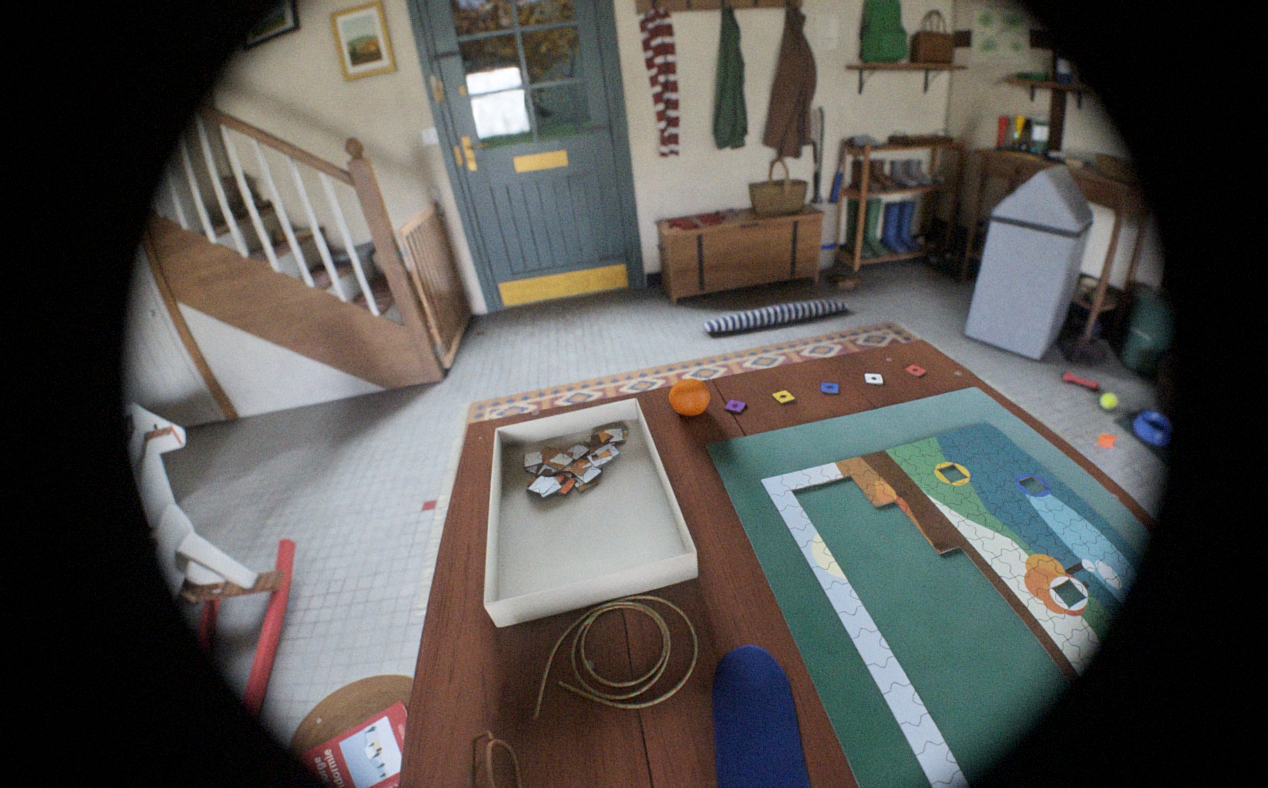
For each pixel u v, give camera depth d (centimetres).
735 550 49.5
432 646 42.6
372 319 212.6
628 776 32.1
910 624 39.6
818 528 50.4
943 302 256.2
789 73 252.1
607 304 301.3
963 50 263.1
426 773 32.4
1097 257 212.1
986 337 210.7
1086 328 198.8
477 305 305.9
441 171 260.4
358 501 162.8
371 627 118.3
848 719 33.6
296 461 186.8
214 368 207.6
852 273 306.3
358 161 176.7
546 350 252.7
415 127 245.6
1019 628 37.1
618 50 244.3
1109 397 158.5
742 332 247.9
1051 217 168.2
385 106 236.7
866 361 79.4
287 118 227.5
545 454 64.7
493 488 56.0
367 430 202.5
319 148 239.6
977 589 41.3
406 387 233.0
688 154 281.6
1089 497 47.9
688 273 279.3
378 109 236.7
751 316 246.4
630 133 269.5
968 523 47.8
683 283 282.0
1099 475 50.7
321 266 243.8
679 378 213.3
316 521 155.1
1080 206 168.8
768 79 266.4
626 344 249.4
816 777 30.5
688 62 254.6
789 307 249.0
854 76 272.8
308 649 112.2
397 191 260.8
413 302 211.9
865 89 278.0
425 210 240.0
